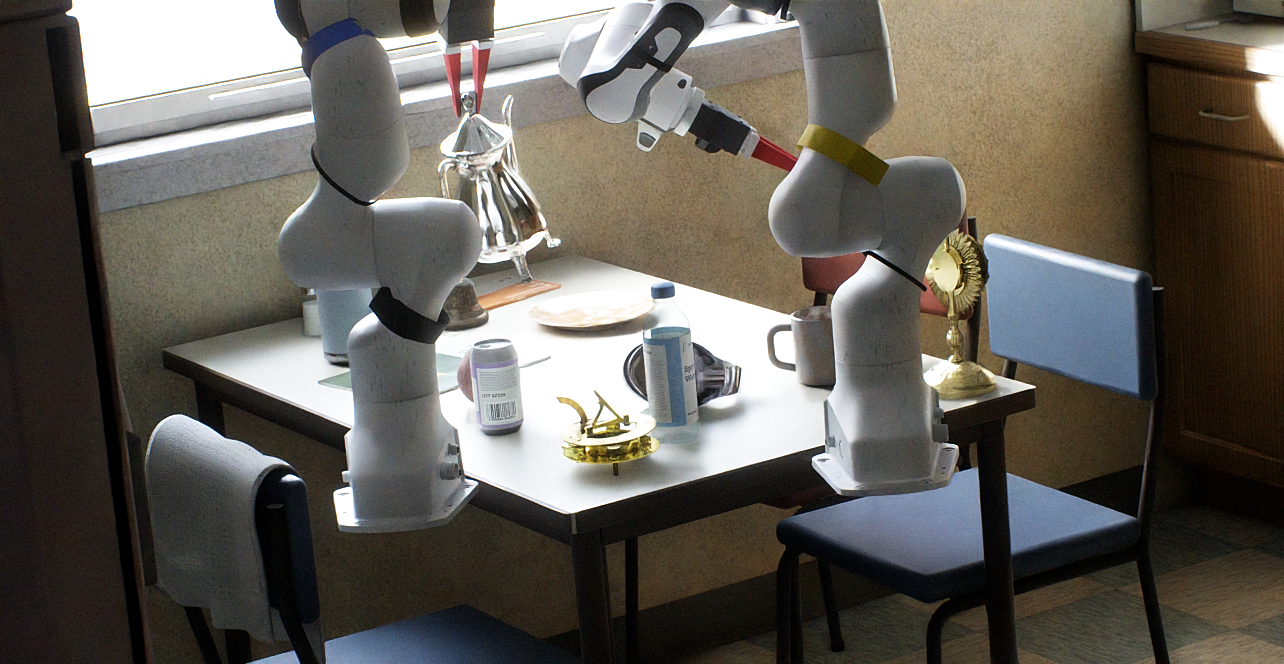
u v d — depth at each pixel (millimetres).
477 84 5043
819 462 4638
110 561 2709
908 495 5402
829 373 5011
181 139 5527
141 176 5485
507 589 5988
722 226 6101
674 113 4987
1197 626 6138
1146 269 6631
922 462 4531
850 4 4505
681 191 6043
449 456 4636
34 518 1334
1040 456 6568
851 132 4510
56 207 2637
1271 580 6332
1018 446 6536
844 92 4509
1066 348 5312
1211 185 6449
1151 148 6556
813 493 5530
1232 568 6411
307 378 5289
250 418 5673
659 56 4789
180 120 5589
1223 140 6385
